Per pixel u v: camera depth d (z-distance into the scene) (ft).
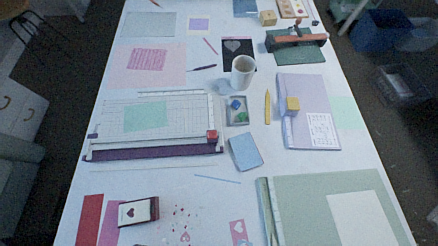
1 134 3.299
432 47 6.583
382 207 1.498
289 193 1.532
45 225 3.958
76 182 1.566
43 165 4.508
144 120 1.781
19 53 6.001
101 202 1.501
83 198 1.513
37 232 3.899
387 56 6.345
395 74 5.572
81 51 6.164
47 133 4.872
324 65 2.197
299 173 1.636
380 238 1.402
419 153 4.836
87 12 7.041
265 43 2.292
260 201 1.529
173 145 1.679
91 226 1.426
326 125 1.809
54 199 4.183
